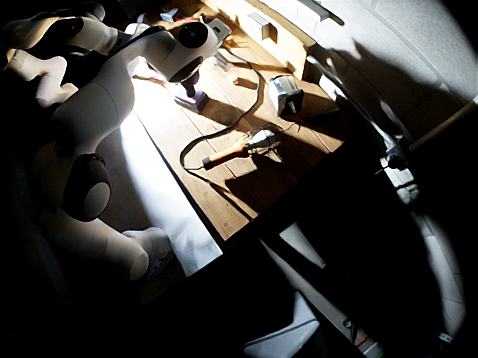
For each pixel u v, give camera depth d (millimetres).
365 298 1438
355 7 440
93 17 547
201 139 870
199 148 864
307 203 1651
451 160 452
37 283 963
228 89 898
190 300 1610
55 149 362
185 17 1002
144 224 997
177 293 1631
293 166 810
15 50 562
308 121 836
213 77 918
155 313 1614
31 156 366
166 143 884
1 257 1032
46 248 1112
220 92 900
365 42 505
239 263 1627
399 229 939
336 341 1405
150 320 1606
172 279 936
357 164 991
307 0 544
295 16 669
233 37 952
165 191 1014
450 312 721
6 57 510
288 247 1608
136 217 1008
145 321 1608
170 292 1637
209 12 1007
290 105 773
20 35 459
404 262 1049
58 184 340
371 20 430
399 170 660
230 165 838
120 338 1593
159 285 937
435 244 695
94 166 368
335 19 534
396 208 875
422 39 334
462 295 590
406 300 1266
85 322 1650
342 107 828
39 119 1955
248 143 789
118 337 1596
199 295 1611
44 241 1131
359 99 702
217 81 912
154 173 1037
